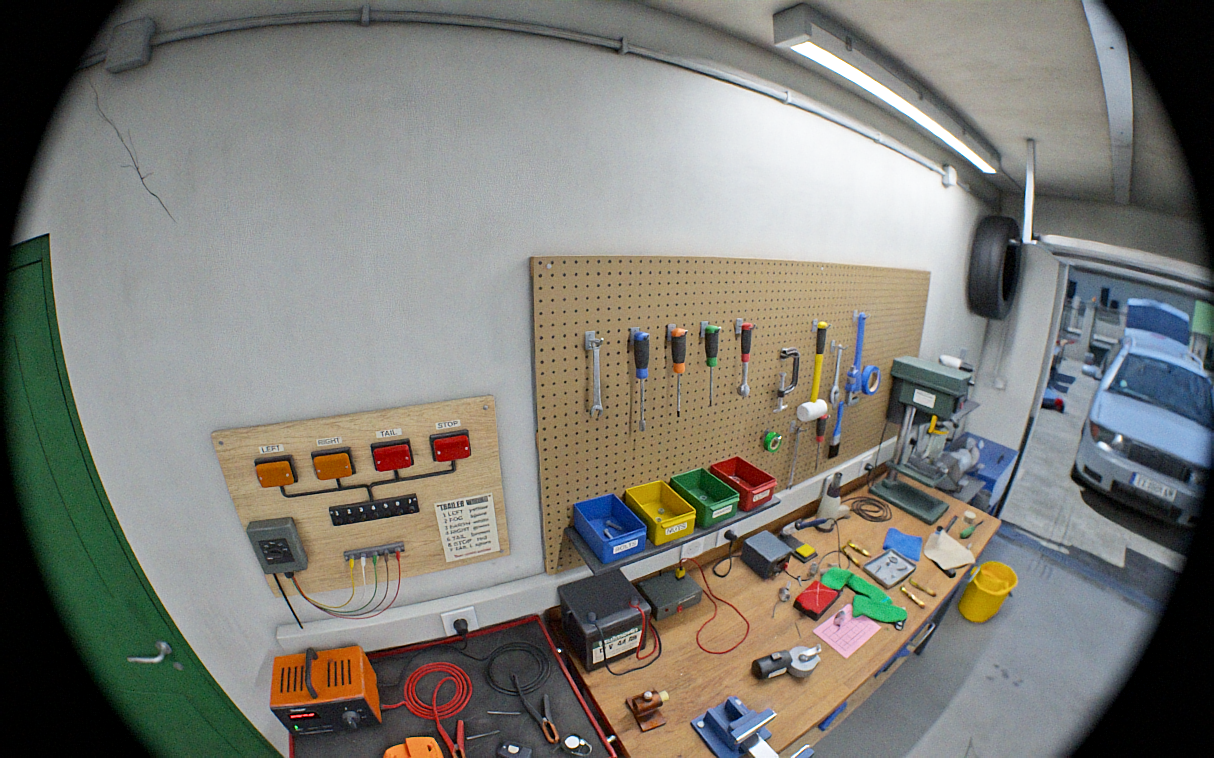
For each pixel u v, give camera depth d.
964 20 0.563
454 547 0.895
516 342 0.868
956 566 1.169
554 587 1.028
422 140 0.680
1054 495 2.695
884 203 1.357
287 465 0.663
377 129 0.638
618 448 1.028
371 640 0.821
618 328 0.942
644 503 1.108
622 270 0.910
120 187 0.424
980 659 1.461
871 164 1.272
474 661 0.884
